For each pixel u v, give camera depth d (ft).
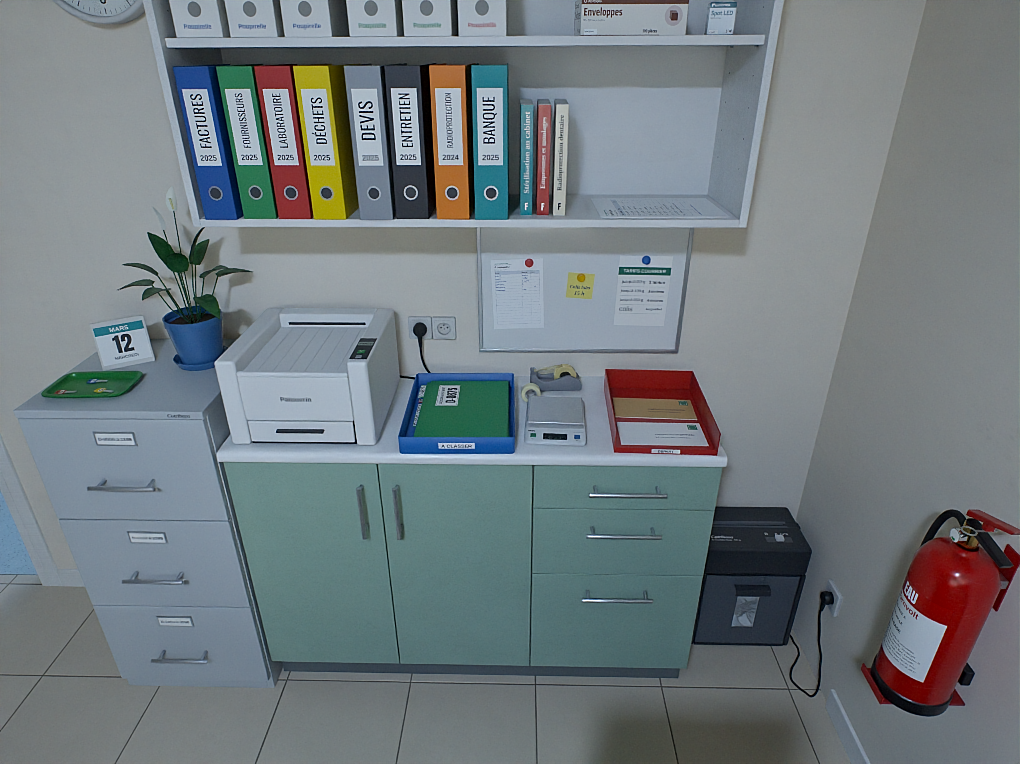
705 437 5.524
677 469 5.405
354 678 6.870
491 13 4.382
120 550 5.867
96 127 5.620
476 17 4.394
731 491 7.210
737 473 7.099
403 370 6.623
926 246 5.020
